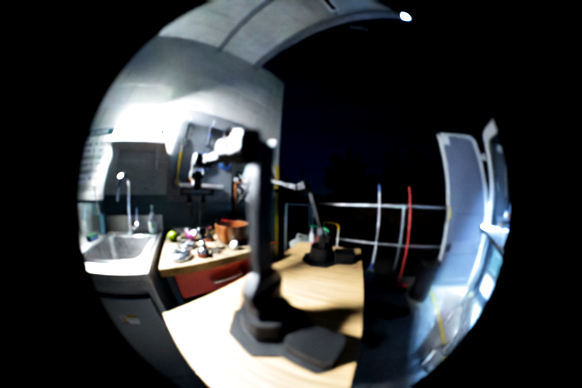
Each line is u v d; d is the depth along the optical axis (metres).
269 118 1.271
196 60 0.386
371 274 1.246
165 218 0.551
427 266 0.639
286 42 0.564
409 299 0.689
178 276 0.274
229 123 0.879
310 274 0.498
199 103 0.628
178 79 0.368
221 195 0.897
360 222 8.179
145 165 0.397
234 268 0.477
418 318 0.381
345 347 0.132
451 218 0.583
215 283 0.365
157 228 0.486
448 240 0.584
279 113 1.391
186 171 0.656
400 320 0.491
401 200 6.304
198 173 0.374
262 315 0.181
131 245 0.249
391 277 1.117
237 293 0.334
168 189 0.556
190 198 0.355
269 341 0.156
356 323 0.201
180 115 0.533
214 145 0.808
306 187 0.651
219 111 0.796
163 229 0.533
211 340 0.121
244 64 0.826
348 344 0.138
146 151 0.380
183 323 0.128
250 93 1.007
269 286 0.209
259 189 0.194
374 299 0.924
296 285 0.417
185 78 0.417
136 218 0.321
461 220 0.464
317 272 0.513
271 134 1.314
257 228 0.193
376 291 1.048
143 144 0.299
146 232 0.391
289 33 0.464
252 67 0.913
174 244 0.425
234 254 0.469
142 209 0.401
